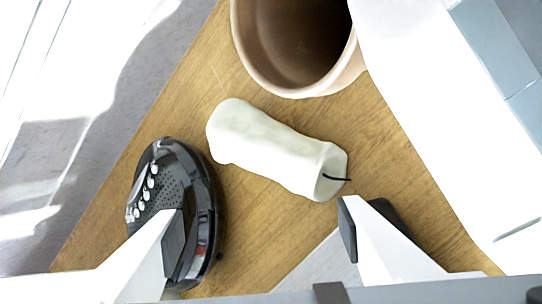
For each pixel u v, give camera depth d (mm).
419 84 279
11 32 503
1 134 607
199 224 566
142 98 767
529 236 263
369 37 298
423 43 274
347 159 485
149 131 687
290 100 529
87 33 623
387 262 137
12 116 592
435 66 272
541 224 257
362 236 166
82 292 133
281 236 553
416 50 277
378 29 294
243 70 568
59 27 527
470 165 271
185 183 575
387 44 288
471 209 275
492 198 268
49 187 837
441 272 128
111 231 768
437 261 442
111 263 153
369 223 171
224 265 615
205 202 569
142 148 701
